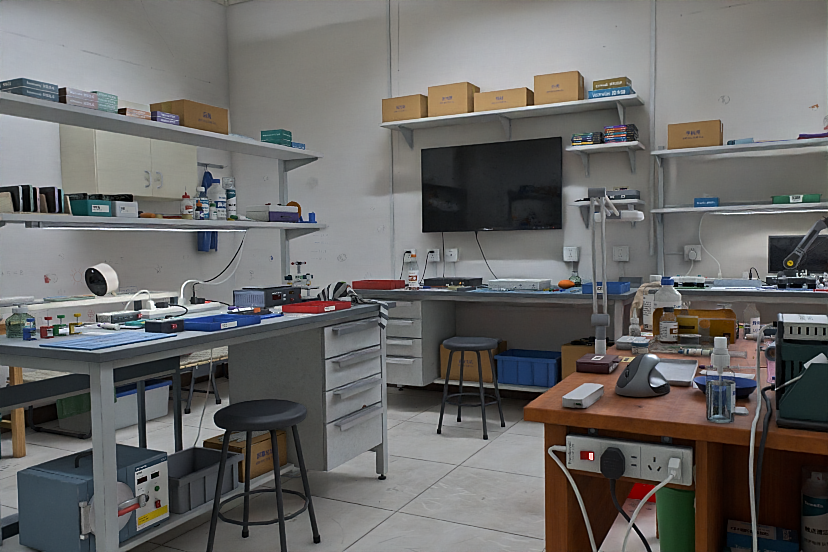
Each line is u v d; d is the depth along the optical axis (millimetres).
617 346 1773
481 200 4454
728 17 3817
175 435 2700
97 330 2131
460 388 3904
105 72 4479
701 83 3896
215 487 2331
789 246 3628
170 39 4957
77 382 2301
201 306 2664
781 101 3721
